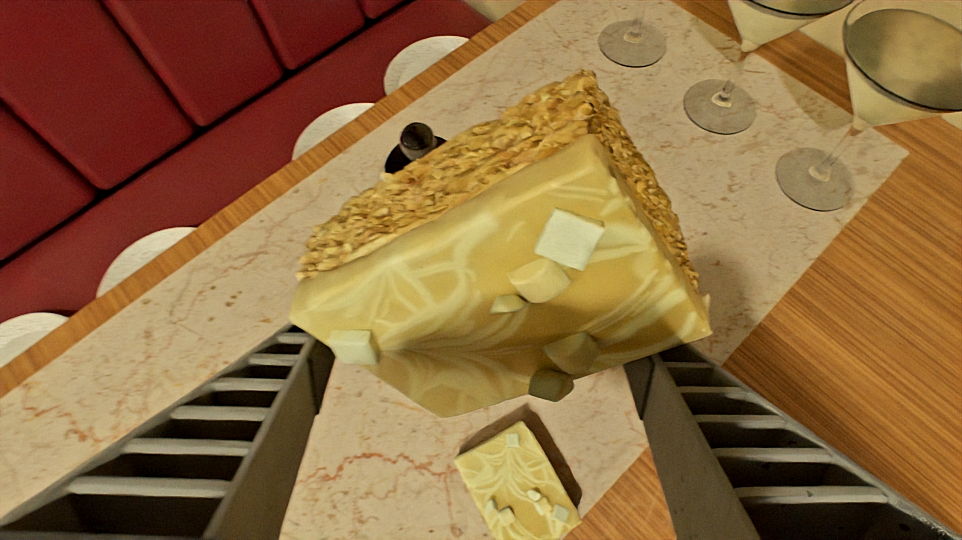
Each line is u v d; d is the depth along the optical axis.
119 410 0.455
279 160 0.906
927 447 0.427
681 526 0.111
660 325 0.122
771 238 0.509
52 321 0.770
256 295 0.498
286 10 0.889
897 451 0.427
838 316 0.476
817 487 0.094
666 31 0.628
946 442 0.428
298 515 0.417
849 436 0.433
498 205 0.101
